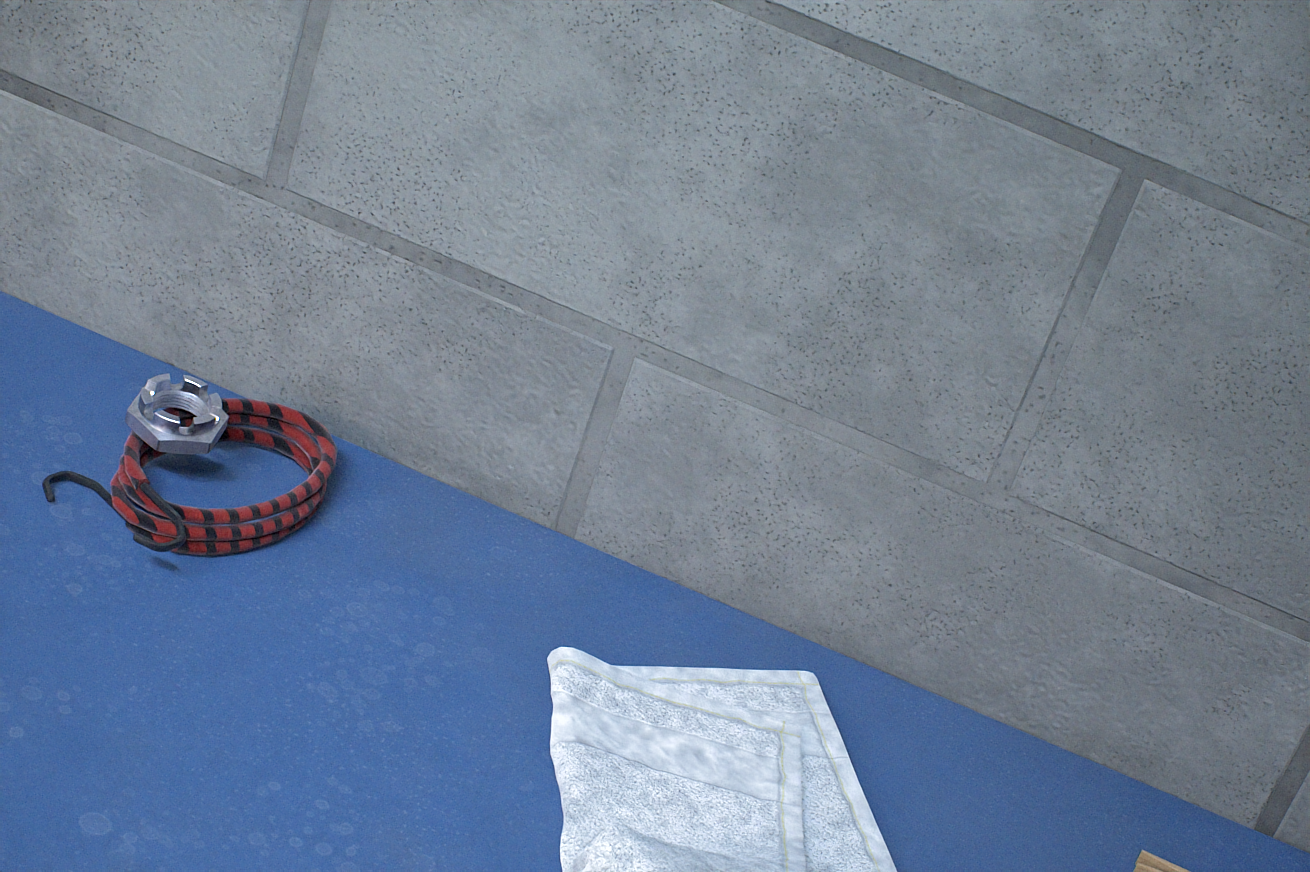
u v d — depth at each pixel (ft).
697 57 4.614
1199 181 4.471
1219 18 4.329
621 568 5.098
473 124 4.791
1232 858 4.927
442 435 5.111
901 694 5.036
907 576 4.970
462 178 4.848
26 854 4.163
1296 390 4.588
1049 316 4.654
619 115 4.705
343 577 4.866
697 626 5.028
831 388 4.837
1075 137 4.497
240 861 4.276
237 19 4.824
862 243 4.689
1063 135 4.501
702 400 4.919
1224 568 4.781
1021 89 4.479
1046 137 4.511
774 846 4.566
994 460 4.813
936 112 4.539
